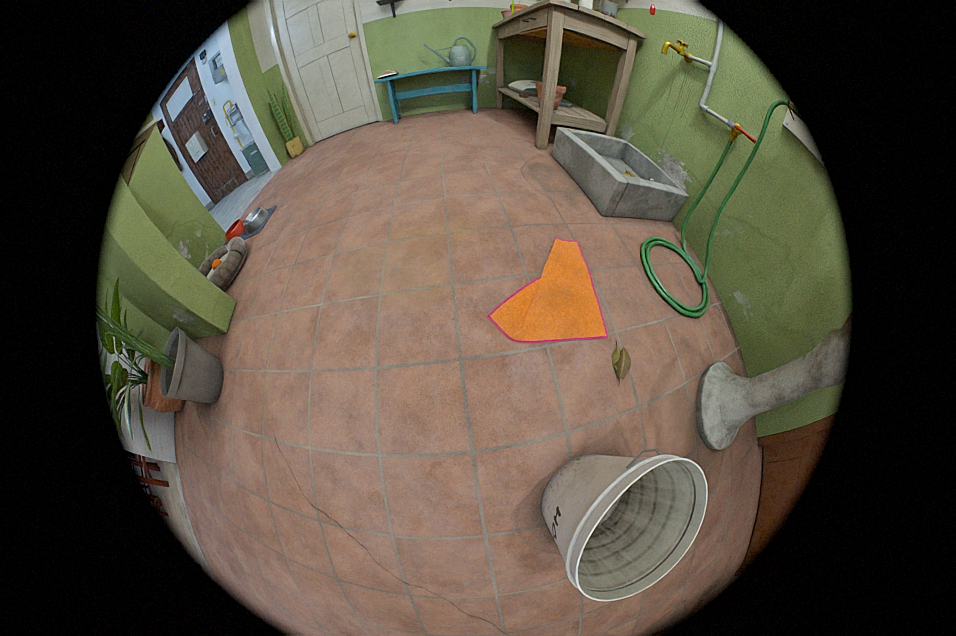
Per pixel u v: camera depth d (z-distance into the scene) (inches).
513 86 46.41
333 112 50.63
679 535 4.11
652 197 23.70
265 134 37.57
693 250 24.99
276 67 22.14
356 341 19.51
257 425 14.51
